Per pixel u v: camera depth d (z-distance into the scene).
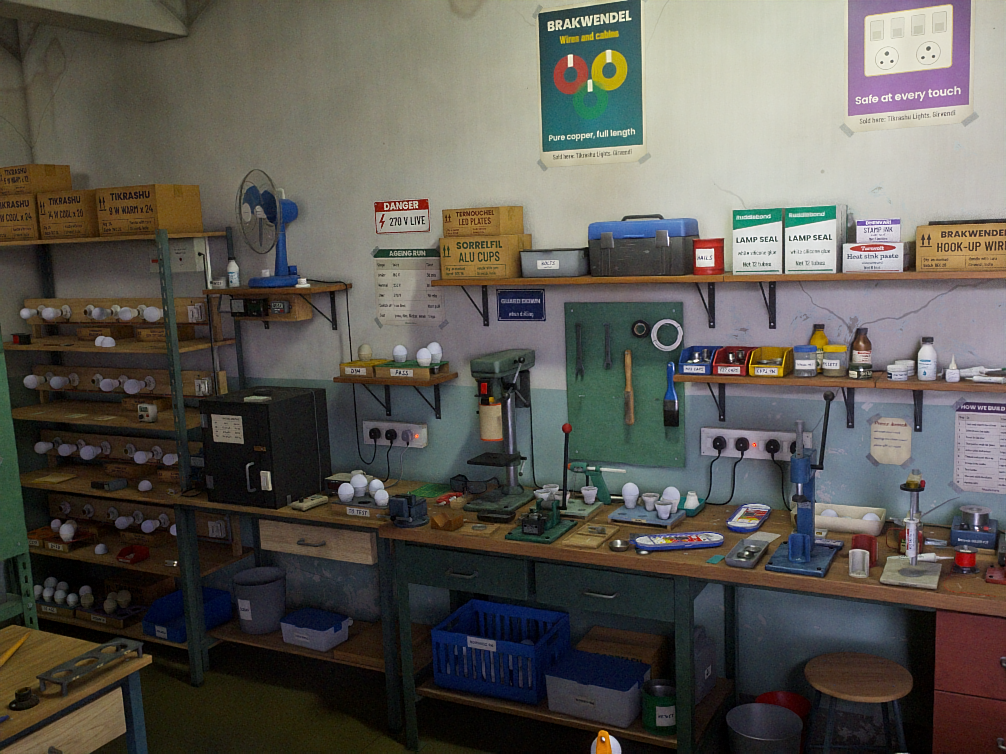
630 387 3.507
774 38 3.138
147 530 4.435
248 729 3.715
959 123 2.937
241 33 4.096
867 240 2.957
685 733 3.011
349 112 3.916
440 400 3.937
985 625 2.554
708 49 3.238
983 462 3.056
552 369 3.687
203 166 4.306
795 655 3.434
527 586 3.199
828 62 3.076
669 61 3.303
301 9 3.941
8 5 3.537
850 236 3.129
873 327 3.141
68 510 4.833
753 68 3.182
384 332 4.008
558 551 3.078
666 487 3.553
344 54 3.883
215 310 4.212
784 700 3.395
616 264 3.309
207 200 4.327
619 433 3.591
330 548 3.627
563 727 3.624
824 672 2.933
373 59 3.826
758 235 3.068
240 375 4.354
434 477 4.010
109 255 4.658
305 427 3.845
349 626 4.177
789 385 3.293
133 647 2.428
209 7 4.151
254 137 4.152
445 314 3.862
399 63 3.776
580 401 3.642
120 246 4.615
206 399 3.813
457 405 3.904
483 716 3.732
